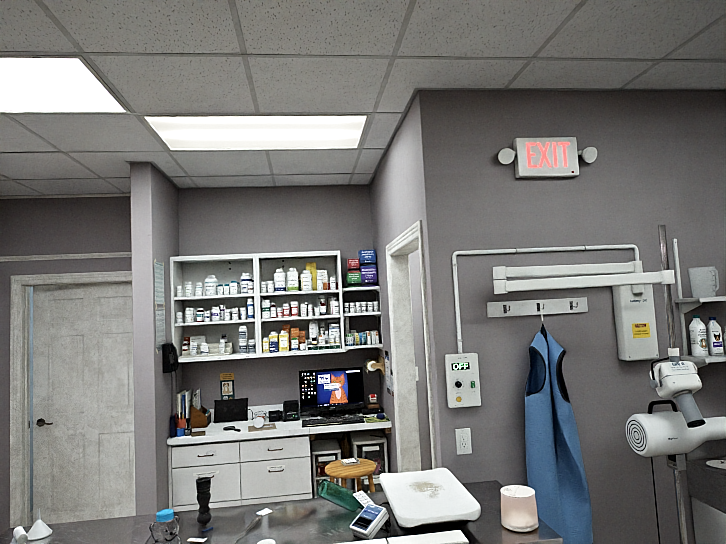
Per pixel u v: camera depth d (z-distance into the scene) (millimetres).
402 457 3342
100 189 4027
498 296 2427
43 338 4161
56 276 4053
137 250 3320
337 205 4254
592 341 2467
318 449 3771
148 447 3229
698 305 2420
